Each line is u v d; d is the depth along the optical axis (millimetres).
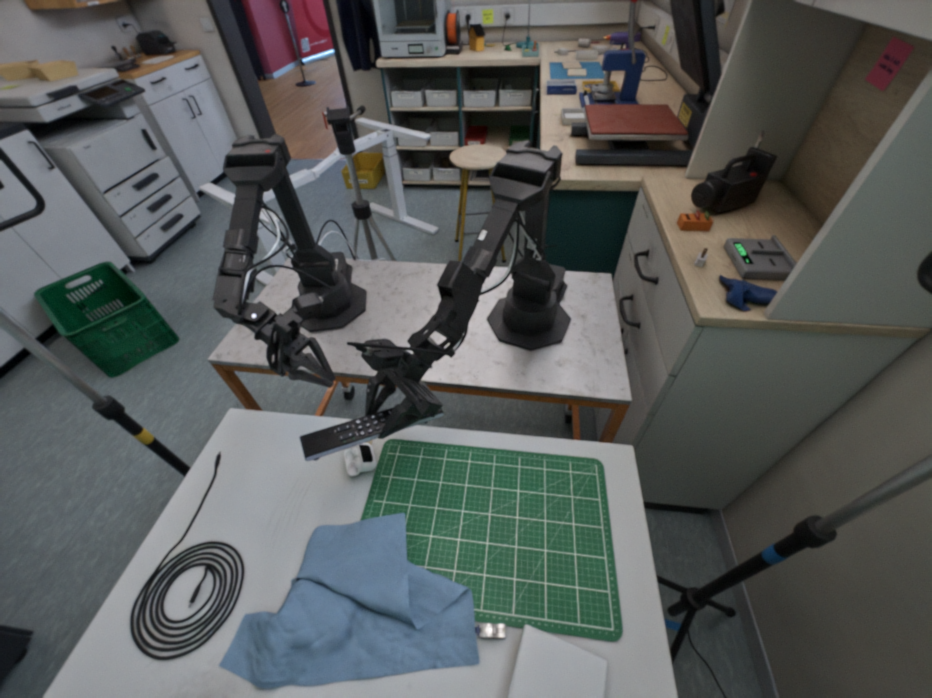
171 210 2735
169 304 2370
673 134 1267
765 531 1127
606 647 581
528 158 669
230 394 1879
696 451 1108
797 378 852
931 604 687
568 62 2375
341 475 783
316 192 3346
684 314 837
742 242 886
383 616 616
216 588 653
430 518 715
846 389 857
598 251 1499
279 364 677
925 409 719
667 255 956
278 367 686
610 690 548
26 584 1344
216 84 3383
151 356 2067
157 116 2855
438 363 941
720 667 1128
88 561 1387
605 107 1462
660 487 1289
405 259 2605
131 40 3087
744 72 970
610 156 1327
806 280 680
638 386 1101
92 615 1274
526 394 887
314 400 1836
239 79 3321
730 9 1533
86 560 1390
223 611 627
